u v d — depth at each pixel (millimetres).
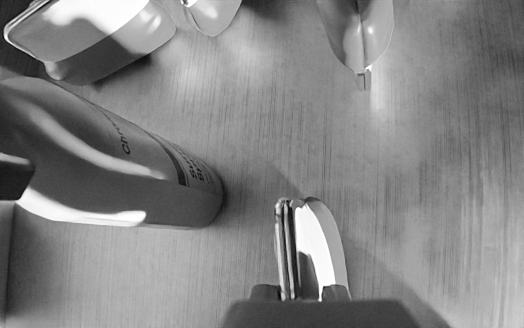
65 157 136
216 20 280
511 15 253
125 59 305
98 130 151
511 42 250
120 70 329
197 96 304
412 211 250
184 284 280
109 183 155
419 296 239
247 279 270
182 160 229
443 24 266
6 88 132
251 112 290
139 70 324
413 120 260
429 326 234
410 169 255
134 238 297
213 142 294
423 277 241
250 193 280
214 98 300
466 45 259
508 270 227
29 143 128
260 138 285
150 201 191
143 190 181
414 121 260
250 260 271
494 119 246
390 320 55
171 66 316
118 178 160
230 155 289
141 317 284
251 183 281
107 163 151
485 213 237
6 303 320
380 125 265
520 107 242
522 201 232
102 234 305
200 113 301
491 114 247
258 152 284
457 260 237
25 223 329
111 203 163
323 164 270
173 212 219
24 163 107
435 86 260
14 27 240
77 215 151
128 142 171
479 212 239
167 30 302
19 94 133
